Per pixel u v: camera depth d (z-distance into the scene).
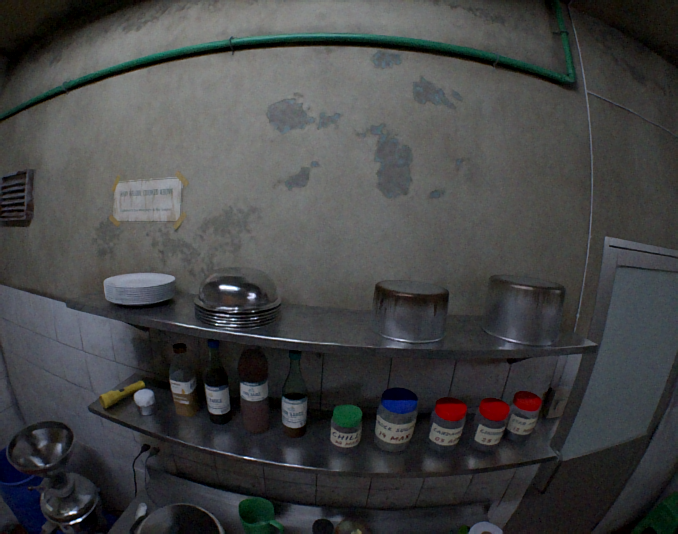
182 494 0.857
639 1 0.394
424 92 0.682
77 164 0.761
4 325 0.892
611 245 0.691
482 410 0.616
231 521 0.784
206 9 0.674
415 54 0.669
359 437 0.629
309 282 0.762
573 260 0.711
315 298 0.766
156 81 0.713
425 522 0.827
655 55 0.566
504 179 0.698
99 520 0.700
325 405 0.806
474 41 0.649
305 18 0.669
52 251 0.809
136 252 0.783
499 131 0.682
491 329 0.590
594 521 0.858
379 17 0.658
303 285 0.764
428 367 0.774
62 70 0.717
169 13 0.678
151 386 0.783
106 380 0.858
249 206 0.747
